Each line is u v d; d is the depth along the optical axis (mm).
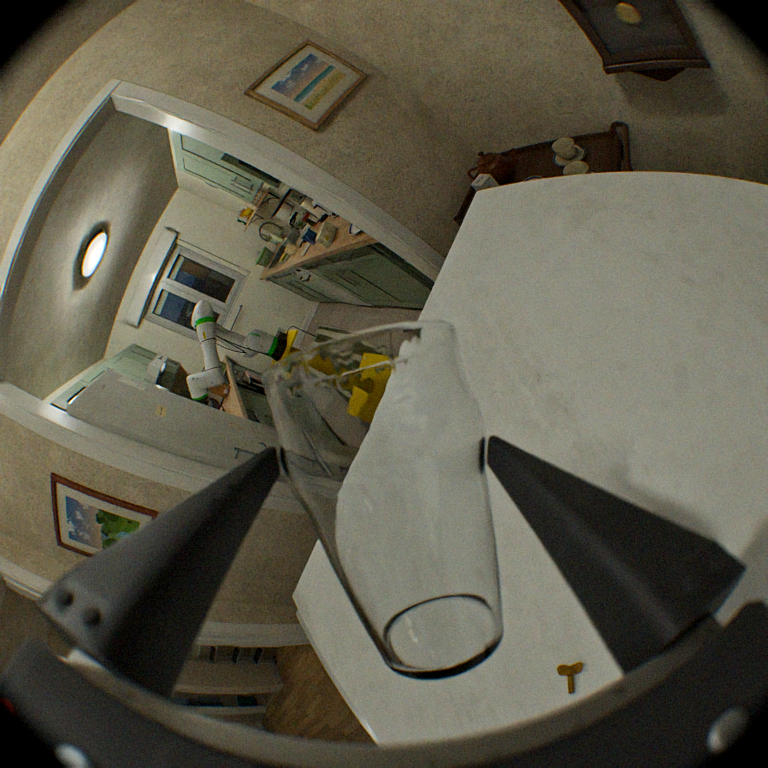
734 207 187
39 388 1112
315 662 1774
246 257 3395
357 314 3073
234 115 598
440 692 329
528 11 291
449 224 1129
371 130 845
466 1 330
